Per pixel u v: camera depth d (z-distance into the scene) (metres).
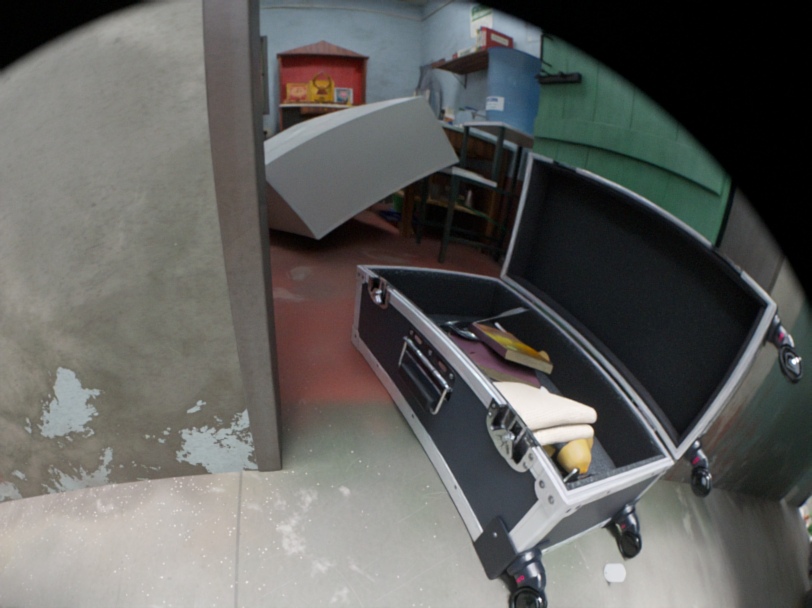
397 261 0.986
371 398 0.579
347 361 0.633
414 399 0.504
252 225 0.199
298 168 0.610
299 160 0.584
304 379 0.604
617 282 0.294
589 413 0.328
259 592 0.422
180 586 0.424
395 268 0.510
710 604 0.366
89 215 0.152
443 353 0.384
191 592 0.421
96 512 0.477
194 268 0.232
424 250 1.114
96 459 0.443
